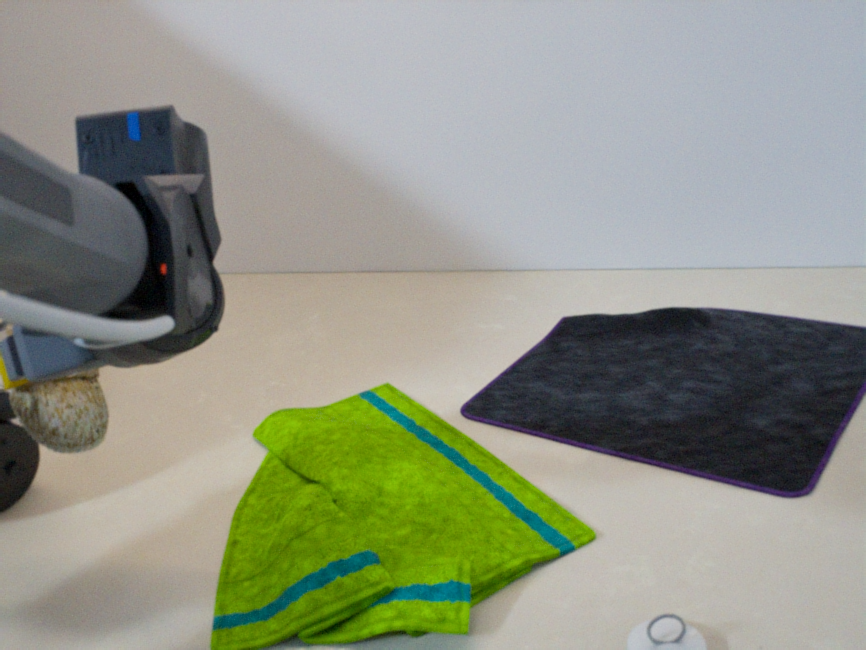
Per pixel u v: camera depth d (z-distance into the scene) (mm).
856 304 1007
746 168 1084
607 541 689
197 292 409
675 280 1123
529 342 1012
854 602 605
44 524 793
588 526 701
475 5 1085
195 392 991
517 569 661
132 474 852
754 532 680
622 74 1075
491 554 670
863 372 868
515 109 1124
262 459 850
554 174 1145
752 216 1105
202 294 418
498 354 993
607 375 918
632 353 955
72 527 784
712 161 1090
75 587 710
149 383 1024
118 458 881
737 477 739
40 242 280
